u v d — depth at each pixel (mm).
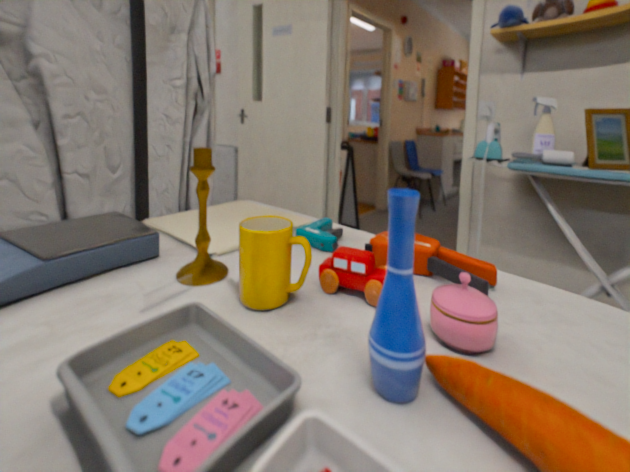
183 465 275
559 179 1766
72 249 556
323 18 2522
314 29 2575
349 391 357
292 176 2787
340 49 2638
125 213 912
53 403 355
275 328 455
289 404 316
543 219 1816
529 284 621
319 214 2645
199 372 362
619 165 1398
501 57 1897
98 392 350
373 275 532
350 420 323
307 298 533
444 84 6041
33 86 779
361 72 9688
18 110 742
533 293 589
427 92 5813
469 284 555
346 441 270
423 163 5531
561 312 538
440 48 6124
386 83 4737
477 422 332
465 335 413
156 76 968
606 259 1688
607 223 1676
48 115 791
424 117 5797
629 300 1666
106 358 375
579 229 1732
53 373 388
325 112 2566
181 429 302
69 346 423
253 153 3042
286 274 506
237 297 528
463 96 6671
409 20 5055
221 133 3537
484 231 1998
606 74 1653
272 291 491
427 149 5478
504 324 492
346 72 3862
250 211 964
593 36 1673
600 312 556
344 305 518
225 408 320
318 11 2545
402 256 341
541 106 1796
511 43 1865
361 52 9426
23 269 523
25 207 761
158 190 978
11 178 745
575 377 410
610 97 1648
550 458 282
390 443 304
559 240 1781
